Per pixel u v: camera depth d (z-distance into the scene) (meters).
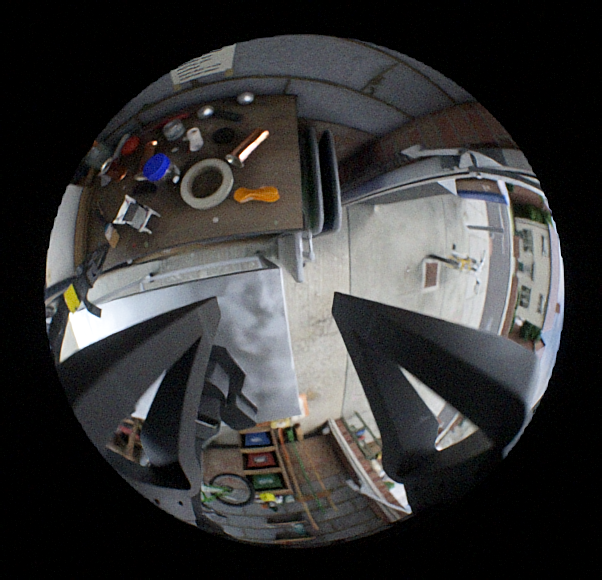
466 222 1.895
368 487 0.798
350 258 1.419
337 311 0.069
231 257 1.166
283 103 0.264
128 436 0.774
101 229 0.201
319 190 0.444
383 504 0.496
